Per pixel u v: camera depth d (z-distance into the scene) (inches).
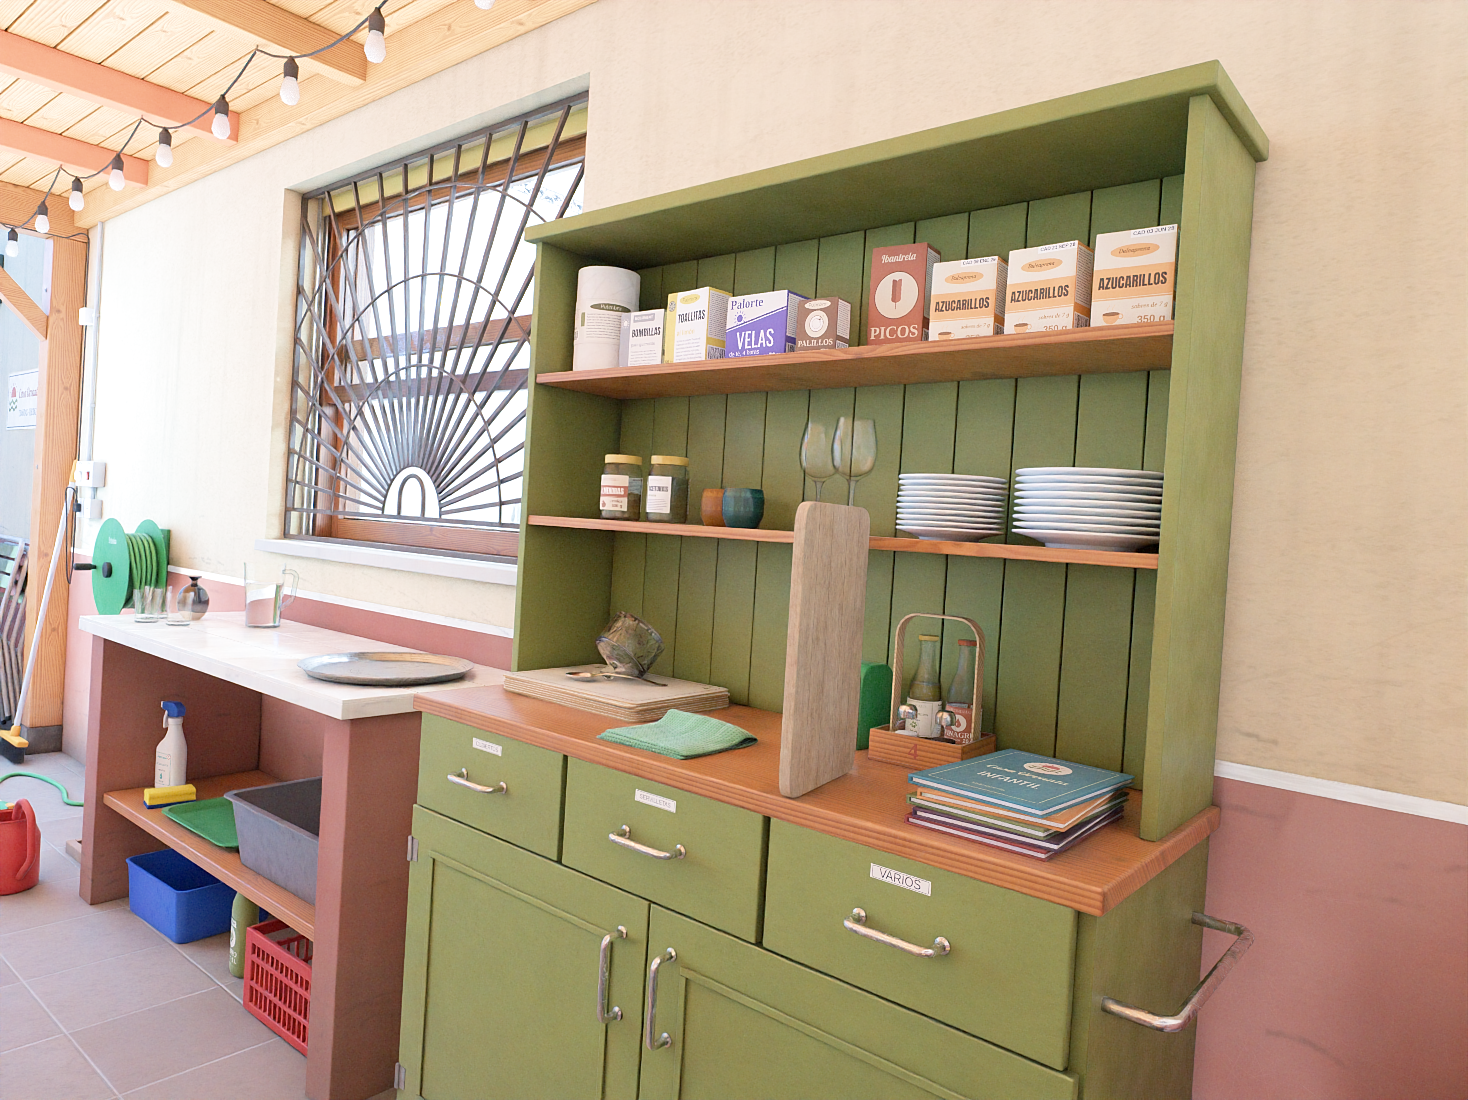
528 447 75.64
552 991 59.57
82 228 173.78
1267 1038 50.65
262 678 82.70
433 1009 67.61
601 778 57.28
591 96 87.33
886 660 65.31
